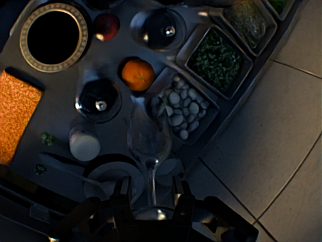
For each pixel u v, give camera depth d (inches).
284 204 14.46
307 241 11.57
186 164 22.70
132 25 18.31
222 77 21.25
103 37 16.49
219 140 22.45
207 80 21.10
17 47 15.69
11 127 17.51
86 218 6.17
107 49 18.43
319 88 16.10
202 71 20.53
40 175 20.17
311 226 11.94
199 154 22.13
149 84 18.76
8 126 17.38
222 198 18.93
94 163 21.96
